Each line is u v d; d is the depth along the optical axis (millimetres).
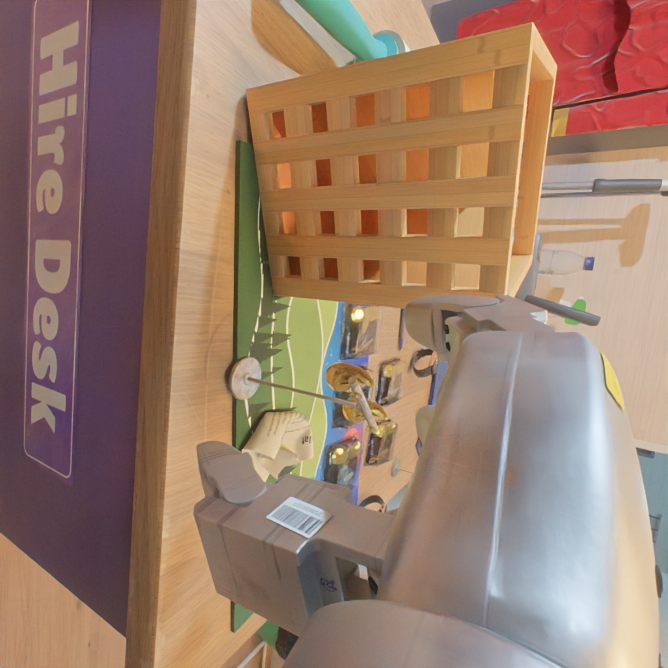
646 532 63
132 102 273
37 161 339
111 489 305
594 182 1192
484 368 89
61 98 317
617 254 1351
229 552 99
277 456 313
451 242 216
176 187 225
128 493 294
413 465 702
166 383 236
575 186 1211
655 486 4137
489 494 65
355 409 250
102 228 297
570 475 63
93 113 296
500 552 58
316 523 92
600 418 69
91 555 323
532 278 1101
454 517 64
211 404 265
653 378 1317
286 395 330
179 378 239
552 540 57
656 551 4156
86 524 325
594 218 1379
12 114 359
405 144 209
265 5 253
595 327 1391
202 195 233
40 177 338
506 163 189
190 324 240
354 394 221
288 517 95
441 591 57
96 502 316
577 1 1288
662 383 1306
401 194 220
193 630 281
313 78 220
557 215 1434
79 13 299
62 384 334
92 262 305
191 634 280
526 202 296
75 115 308
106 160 291
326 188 241
